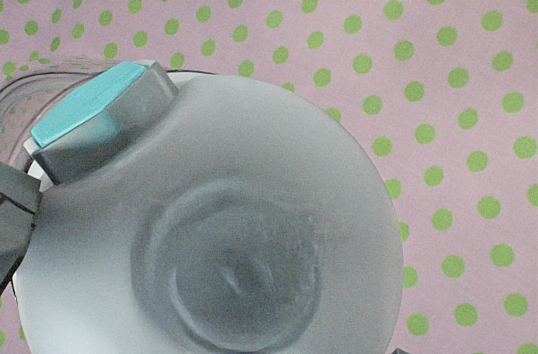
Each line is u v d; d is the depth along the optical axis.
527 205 0.486
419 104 0.535
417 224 0.515
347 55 0.560
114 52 0.667
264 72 0.595
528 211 0.485
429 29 0.539
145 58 0.653
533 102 0.492
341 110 0.557
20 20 0.734
